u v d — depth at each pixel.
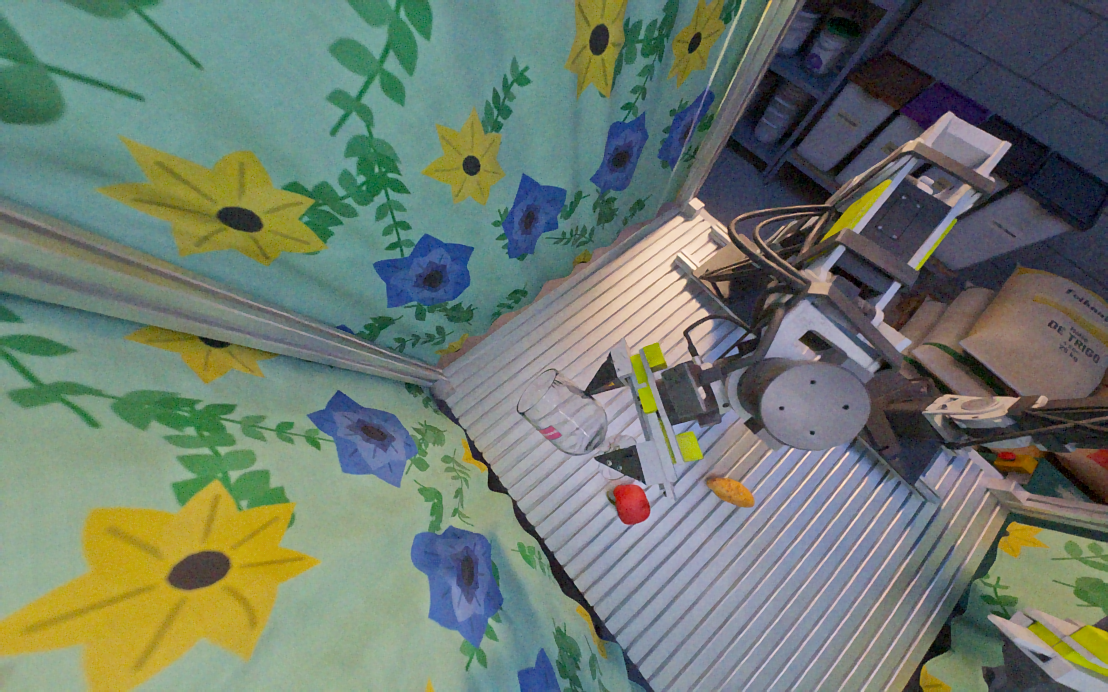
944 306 1.354
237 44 0.141
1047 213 1.086
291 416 0.246
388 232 0.284
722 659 0.458
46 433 0.118
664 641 0.465
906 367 1.280
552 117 0.306
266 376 0.254
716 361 0.249
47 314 0.144
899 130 1.284
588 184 0.455
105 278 0.145
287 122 0.174
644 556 0.514
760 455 0.561
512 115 0.287
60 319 0.148
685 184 0.680
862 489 0.543
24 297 0.139
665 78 0.386
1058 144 1.151
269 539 0.168
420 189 0.281
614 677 0.396
